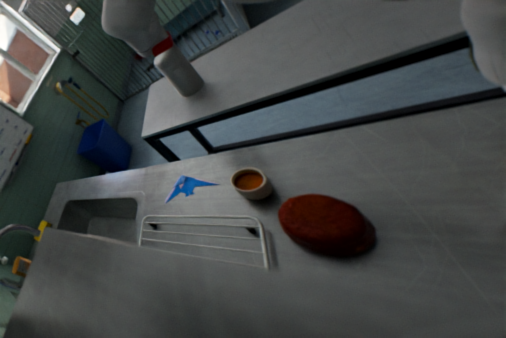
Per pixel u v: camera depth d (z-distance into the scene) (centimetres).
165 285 11.7
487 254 18.1
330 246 25.0
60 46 243.0
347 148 30.9
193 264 11.1
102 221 98.8
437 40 29.5
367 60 35.8
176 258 12.0
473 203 20.0
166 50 64.0
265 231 34.6
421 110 59.7
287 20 54.5
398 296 5.6
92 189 89.0
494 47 14.0
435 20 30.5
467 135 22.3
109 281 15.1
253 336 7.7
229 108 56.7
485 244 18.4
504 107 21.0
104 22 33.1
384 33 35.4
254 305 8.2
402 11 34.6
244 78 57.2
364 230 23.1
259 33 60.5
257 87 52.5
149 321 11.3
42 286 21.4
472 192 20.4
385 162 26.9
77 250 20.1
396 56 33.1
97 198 82.4
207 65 73.0
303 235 27.1
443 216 21.2
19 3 227.5
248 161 43.1
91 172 221.0
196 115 65.6
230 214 40.8
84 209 102.8
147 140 84.6
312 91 44.0
